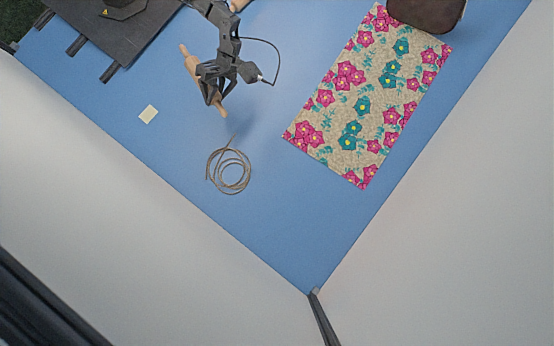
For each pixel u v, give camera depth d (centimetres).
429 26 110.7
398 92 112.2
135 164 94.5
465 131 82.0
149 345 23.2
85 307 21.9
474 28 115.6
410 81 112.7
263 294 63.2
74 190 40.1
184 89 112.9
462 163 69.0
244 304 48.5
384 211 99.6
